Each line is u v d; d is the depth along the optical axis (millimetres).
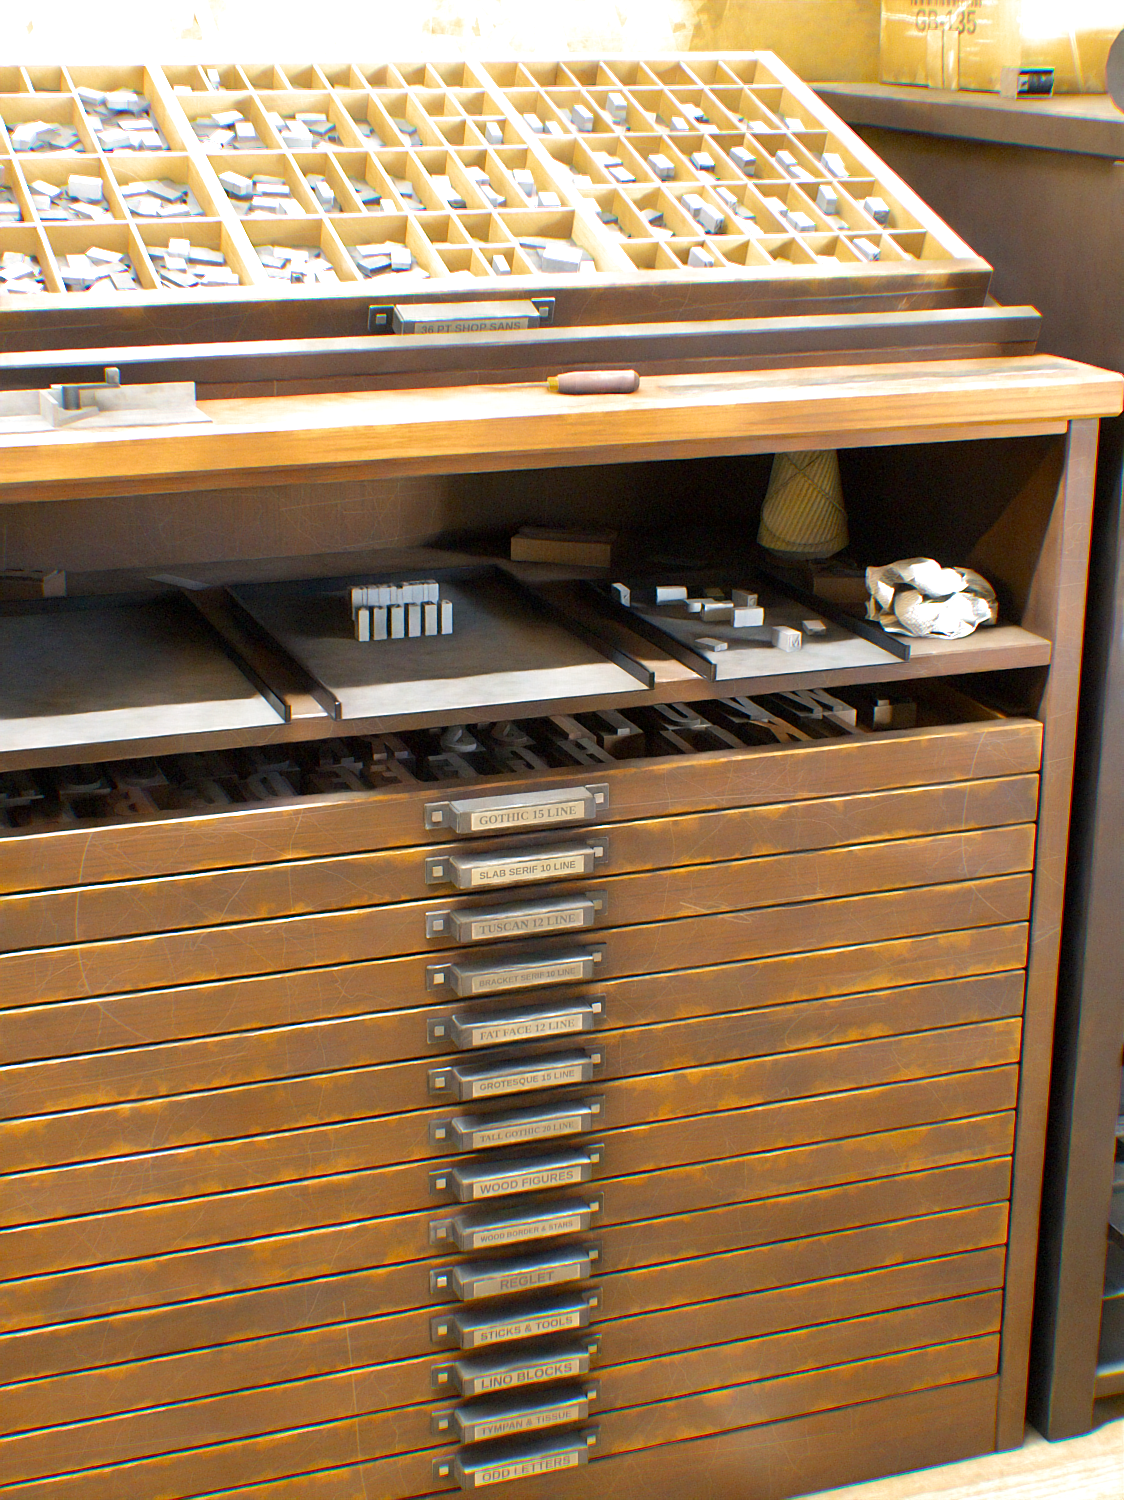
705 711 1848
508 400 1577
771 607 1832
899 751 1731
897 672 1713
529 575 1934
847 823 1734
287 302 1596
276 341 1580
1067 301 1807
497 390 1614
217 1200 1647
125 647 1715
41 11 1961
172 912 1575
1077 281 1792
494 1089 1671
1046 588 1751
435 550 2015
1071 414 1685
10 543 1912
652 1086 1742
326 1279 1696
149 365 1542
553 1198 1741
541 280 1661
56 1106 1586
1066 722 1774
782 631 1717
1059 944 1832
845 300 1742
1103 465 1751
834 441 1642
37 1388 1642
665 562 1977
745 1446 1869
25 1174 1594
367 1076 1659
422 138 1891
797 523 1945
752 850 1713
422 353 1602
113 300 1561
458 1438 1773
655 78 2002
